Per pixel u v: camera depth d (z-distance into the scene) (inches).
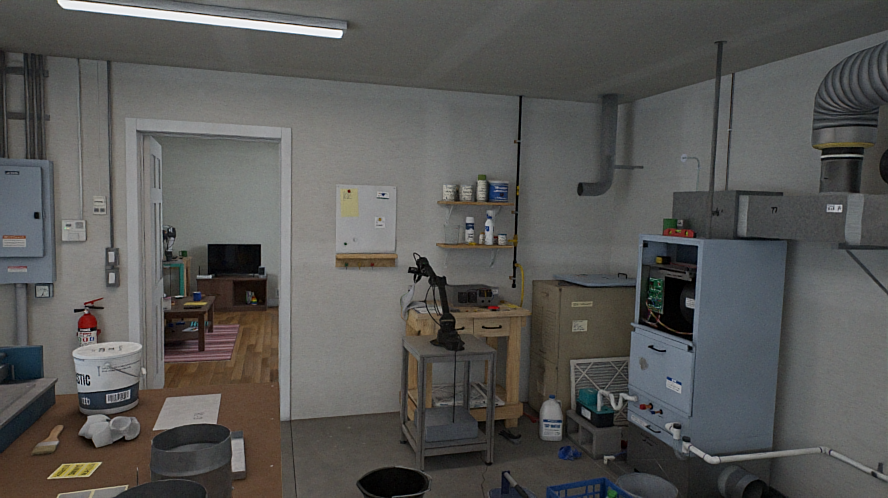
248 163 334.19
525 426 165.60
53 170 143.85
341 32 108.31
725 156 142.94
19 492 52.38
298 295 163.55
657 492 113.45
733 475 118.78
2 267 139.74
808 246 120.69
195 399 77.83
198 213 328.84
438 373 177.54
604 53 125.96
